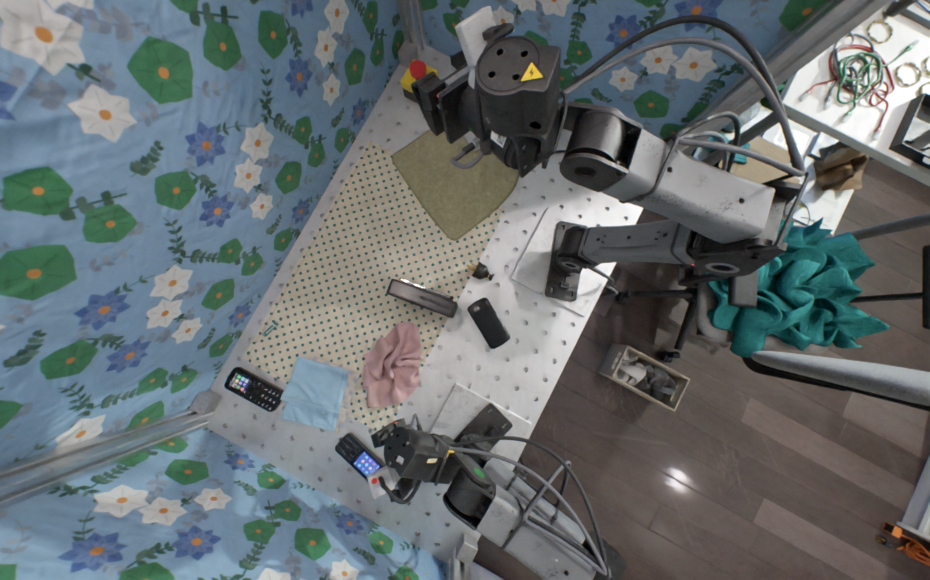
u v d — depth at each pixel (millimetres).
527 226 797
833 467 1480
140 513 503
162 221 471
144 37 356
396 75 829
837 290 1033
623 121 328
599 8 558
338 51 623
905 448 1486
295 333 774
